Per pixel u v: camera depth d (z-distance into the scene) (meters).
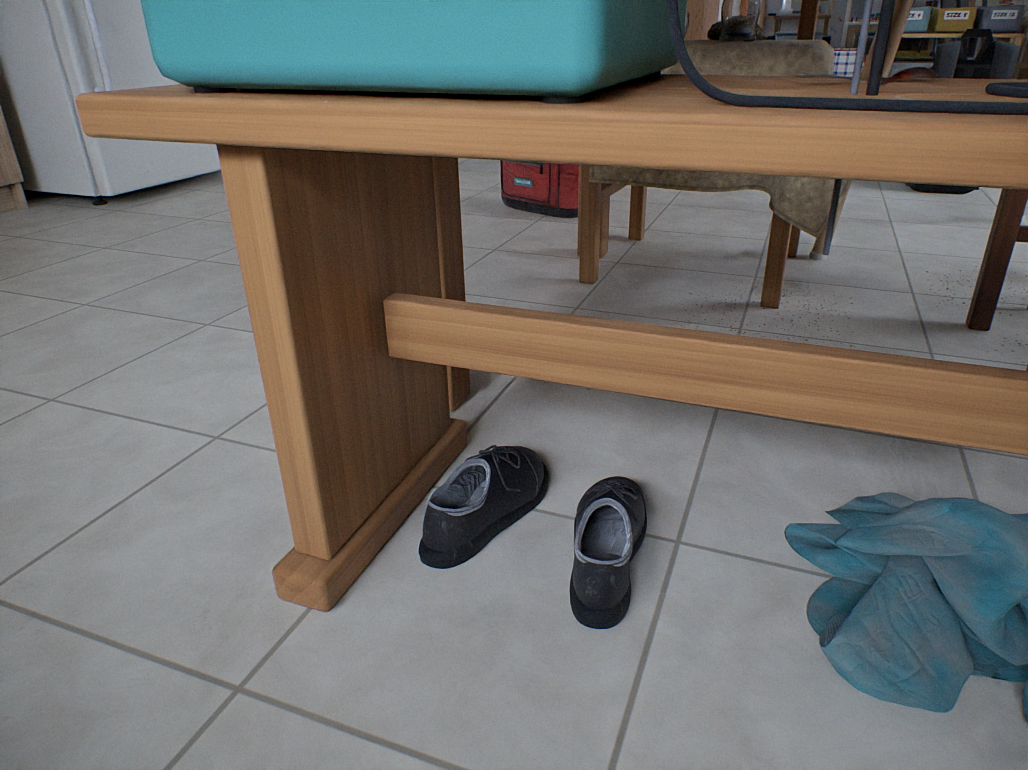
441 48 0.405
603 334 0.597
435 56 0.409
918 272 1.535
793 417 0.571
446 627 0.637
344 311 0.622
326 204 0.577
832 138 0.347
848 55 3.763
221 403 1.018
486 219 1.977
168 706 0.564
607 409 0.996
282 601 0.667
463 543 0.706
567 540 0.743
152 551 0.731
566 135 0.390
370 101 0.432
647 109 0.382
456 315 0.639
